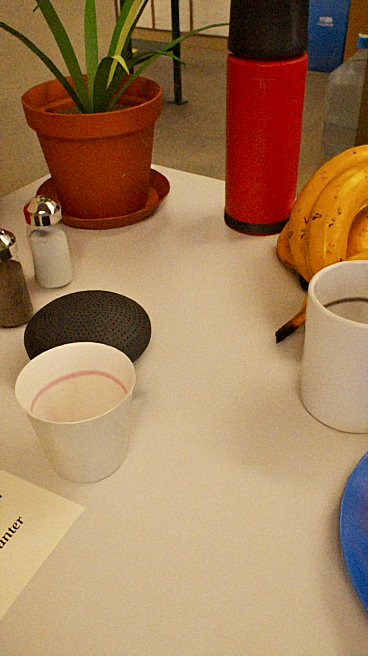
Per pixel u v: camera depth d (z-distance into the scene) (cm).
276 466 40.4
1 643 31.7
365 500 36.3
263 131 58.3
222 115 320.9
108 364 40.6
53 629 32.2
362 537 34.4
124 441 39.4
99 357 40.6
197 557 35.3
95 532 36.8
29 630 32.2
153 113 62.8
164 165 270.0
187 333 52.1
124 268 60.9
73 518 37.6
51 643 31.6
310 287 40.0
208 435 42.8
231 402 45.3
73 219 65.5
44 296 57.3
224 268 60.3
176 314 54.4
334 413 41.6
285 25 53.0
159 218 69.2
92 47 65.1
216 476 39.9
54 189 73.9
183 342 51.2
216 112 325.0
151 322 53.5
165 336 51.9
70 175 64.6
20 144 77.5
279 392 46.0
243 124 58.6
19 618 32.7
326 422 42.6
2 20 69.6
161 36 450.9
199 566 34.8
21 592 33.9
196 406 45.1
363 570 32.5
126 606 33.1
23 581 34.4
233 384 46.9
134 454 41.6
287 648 31.1
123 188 66.1
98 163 63.0
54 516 37.8
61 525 37.2
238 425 43.5
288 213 64.7
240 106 57.8
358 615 32.3
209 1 415.3
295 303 55.2
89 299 48.5
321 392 41.5
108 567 35.0
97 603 33.3
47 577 34.6
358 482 37.0
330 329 38.1
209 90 356.7
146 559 35.3
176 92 336.2
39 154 80.8
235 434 42.8
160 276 59.5
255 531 36.6
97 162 62.9
